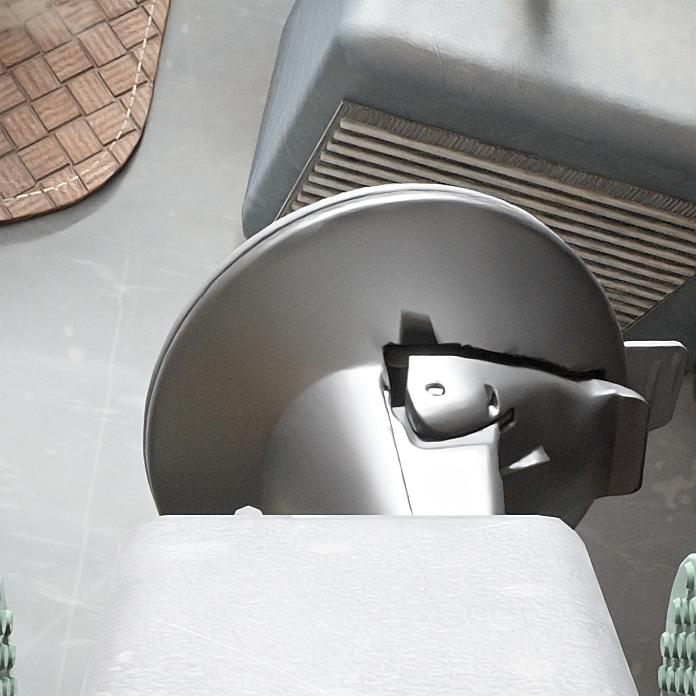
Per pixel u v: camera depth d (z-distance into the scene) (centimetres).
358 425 23.7
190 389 25.5
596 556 57.7
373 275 25.0
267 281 25.1
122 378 55.4
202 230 57.7
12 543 52.9
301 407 24.6
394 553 11.0
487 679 9.4
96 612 52.9
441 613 10.1
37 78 57.3
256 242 25.5
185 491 26.2
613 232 49.9
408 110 45.6
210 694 9.2
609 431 26.6
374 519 11.5
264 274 25.1
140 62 58.5
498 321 25.3
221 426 25.4
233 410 25.3
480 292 25.3
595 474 26.6
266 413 25.0
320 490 23.5
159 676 9.4
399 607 10.2
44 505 53.5
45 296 55.6
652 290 53.2
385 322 24.8
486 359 25.1
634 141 45.3
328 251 25.1
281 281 25.1
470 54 44.3
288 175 51.1
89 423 54.7
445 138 46.4
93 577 53.2
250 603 10.3
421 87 44.5
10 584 52.5
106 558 53.5
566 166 46.8
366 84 44.7
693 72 45.8
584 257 51.5
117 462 54.5
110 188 57.3
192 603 10.2
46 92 57.3
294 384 24.8
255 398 25.1
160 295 56.6
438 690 9.2
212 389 25.4
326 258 25.1
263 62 60.2
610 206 48.4
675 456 59.6
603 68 45.1
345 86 45.3
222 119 59.1
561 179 47.4
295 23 55.1
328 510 23.2
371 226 25.2
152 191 57.6
